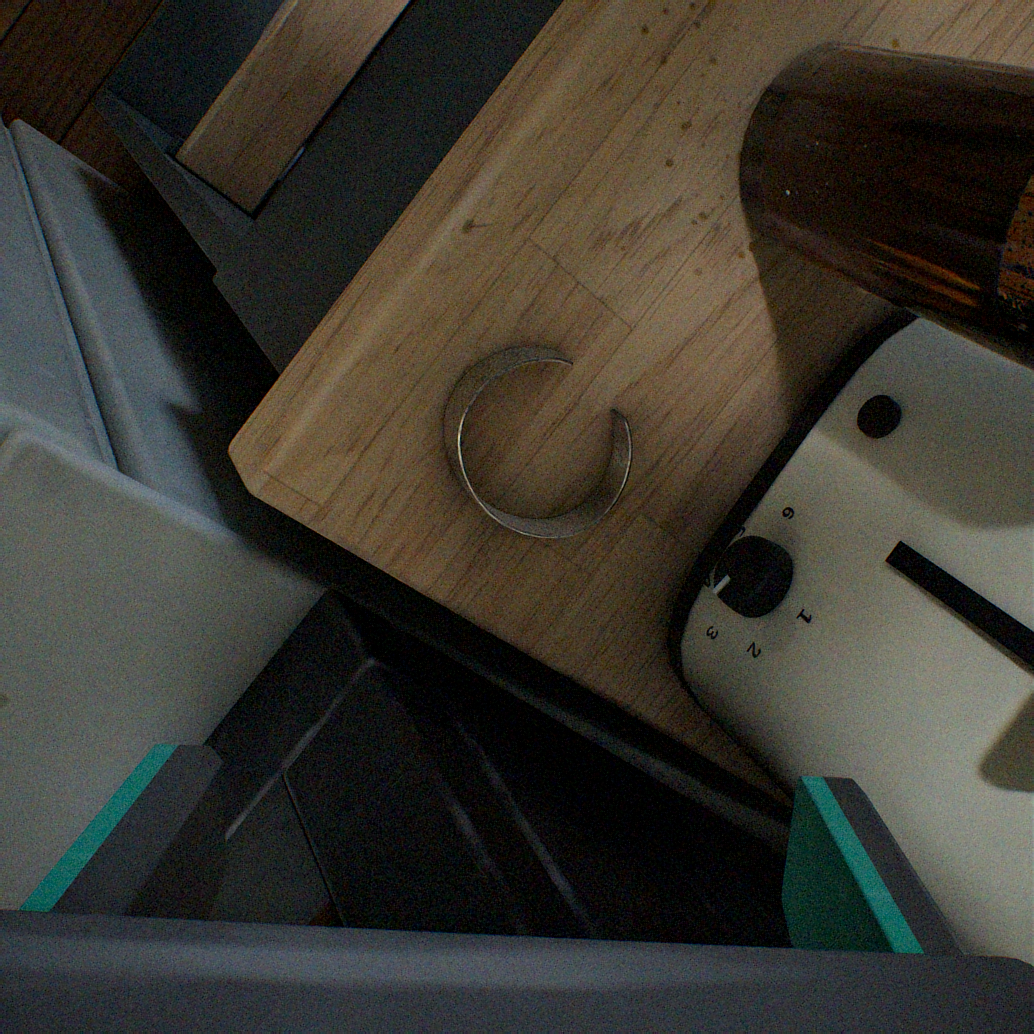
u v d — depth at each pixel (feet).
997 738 0.971
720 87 1.101
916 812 1.006
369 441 1.106
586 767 1.415
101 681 1.295
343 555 1.569
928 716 1.023
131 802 0.469
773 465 1.269
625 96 1.066
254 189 2.442
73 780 1.331
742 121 1.125
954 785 0.984
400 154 1.341
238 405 1.952
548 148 1.057
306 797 1.137
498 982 0.309
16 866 1.347
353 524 1.135
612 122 1.071
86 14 3.444
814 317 1.258
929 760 1.008
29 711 1.274
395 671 1.203
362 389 1.081
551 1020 0.296
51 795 1.328
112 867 0.418
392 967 0.312
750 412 1.276
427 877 0.972
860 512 1.160
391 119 1.412
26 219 2.139
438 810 1.003
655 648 1.363
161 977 0.303
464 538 1.194
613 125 1.073
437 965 0.314
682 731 1.438
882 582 1.109
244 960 0.311
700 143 1.117
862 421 1.186
